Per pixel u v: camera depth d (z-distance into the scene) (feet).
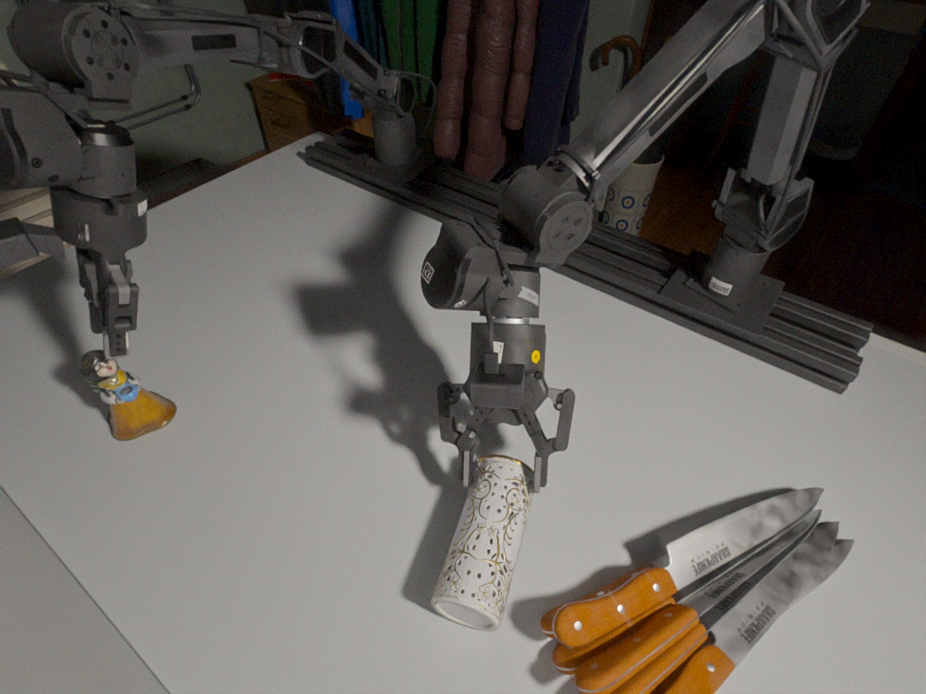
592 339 2.433
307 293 2.646
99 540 1.770
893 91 7.645
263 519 1.823
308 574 1.696
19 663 0.820
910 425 2.109
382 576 1.693
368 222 3.086
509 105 4.941
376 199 3.261
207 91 7.814
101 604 1.630
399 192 3.144
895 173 9.020
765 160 1.903
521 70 4.727
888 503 1.876
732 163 9.237
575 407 2.163
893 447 2.037
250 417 2.120
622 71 5.548
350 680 1.494
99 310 1.715
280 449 2.018
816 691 1.481
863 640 1.571
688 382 2.257
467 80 5.255
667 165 9.176
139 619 1.601
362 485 1.915
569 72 4.630
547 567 1.715
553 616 1.461
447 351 2.376
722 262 2.276
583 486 1.916
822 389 2.234
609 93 5.701
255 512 1.841
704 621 1.513
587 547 1.761
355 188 3.350
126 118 7.005
